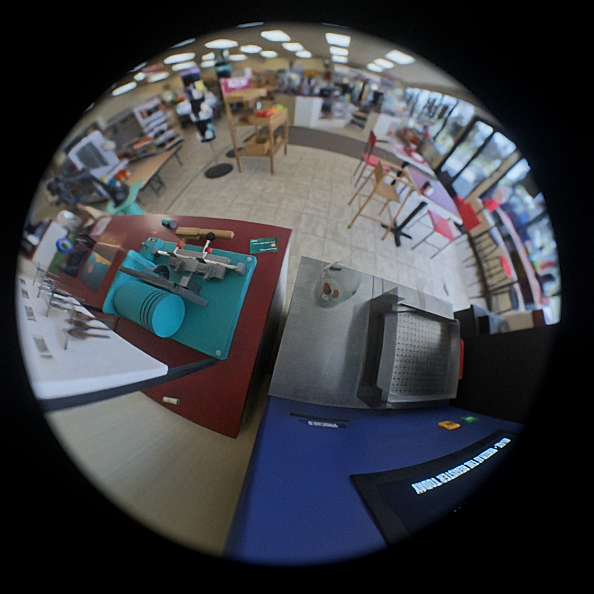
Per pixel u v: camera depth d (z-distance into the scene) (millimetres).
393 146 1247
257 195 1723
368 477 82
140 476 81
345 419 221
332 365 319
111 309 222
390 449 127
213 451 207
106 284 370
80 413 96
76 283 360
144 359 127
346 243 1531
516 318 330
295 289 371
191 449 188
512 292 769
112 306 224
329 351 328
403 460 100
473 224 884
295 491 70
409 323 342
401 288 386
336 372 314
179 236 424
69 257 380
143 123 1519
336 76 3251
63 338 56
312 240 1518
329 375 311
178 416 271
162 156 1618
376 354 333
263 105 4207
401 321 343
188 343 309
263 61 2918
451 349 309
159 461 126
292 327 343
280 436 153
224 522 69
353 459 115
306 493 68
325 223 1605
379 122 2284
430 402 281
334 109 2481
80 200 1667
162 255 378
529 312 253
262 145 1487
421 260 1544
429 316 340
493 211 2383
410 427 182
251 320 363
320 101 2182
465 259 1661
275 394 295
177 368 171
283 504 56
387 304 369
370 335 438
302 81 1961
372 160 1519
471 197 1648
